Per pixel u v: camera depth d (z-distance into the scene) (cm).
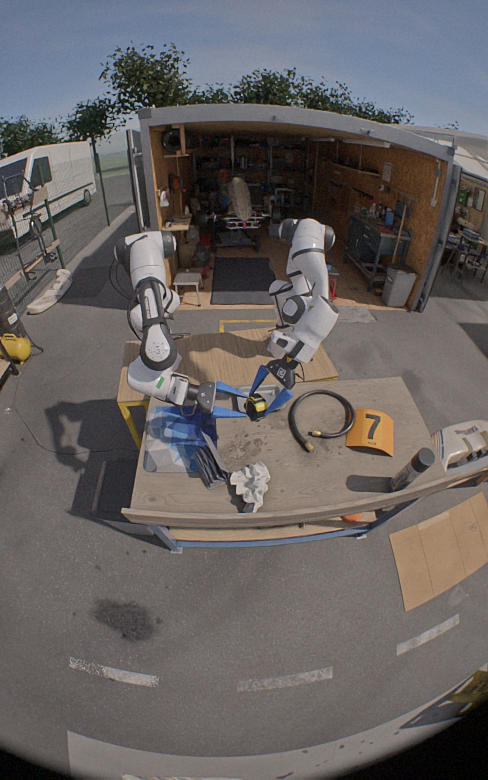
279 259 420.2
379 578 100.6
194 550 130.7
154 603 105.0
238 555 127.1
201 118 190.9
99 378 240.2
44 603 95.1
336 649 72.0
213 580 116.1
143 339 73.3
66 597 101.4
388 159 291.2
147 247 82.6
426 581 87.7
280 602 102.2
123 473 125.3
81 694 49.2
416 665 42.3
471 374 209.9
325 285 86.1
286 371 77.3
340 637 77.7
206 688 62.2
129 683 62.2
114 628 90.5
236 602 104.9
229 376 134.9
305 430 100.7
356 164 386.6
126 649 80.6
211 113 187.7
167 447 98.4
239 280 367.4
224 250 454.2
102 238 557.0
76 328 301.9
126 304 334.9
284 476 87.0
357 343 260.1
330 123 183.5
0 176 544.5
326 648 74.1
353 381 117.7
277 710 45.0
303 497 80.2
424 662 41.2
